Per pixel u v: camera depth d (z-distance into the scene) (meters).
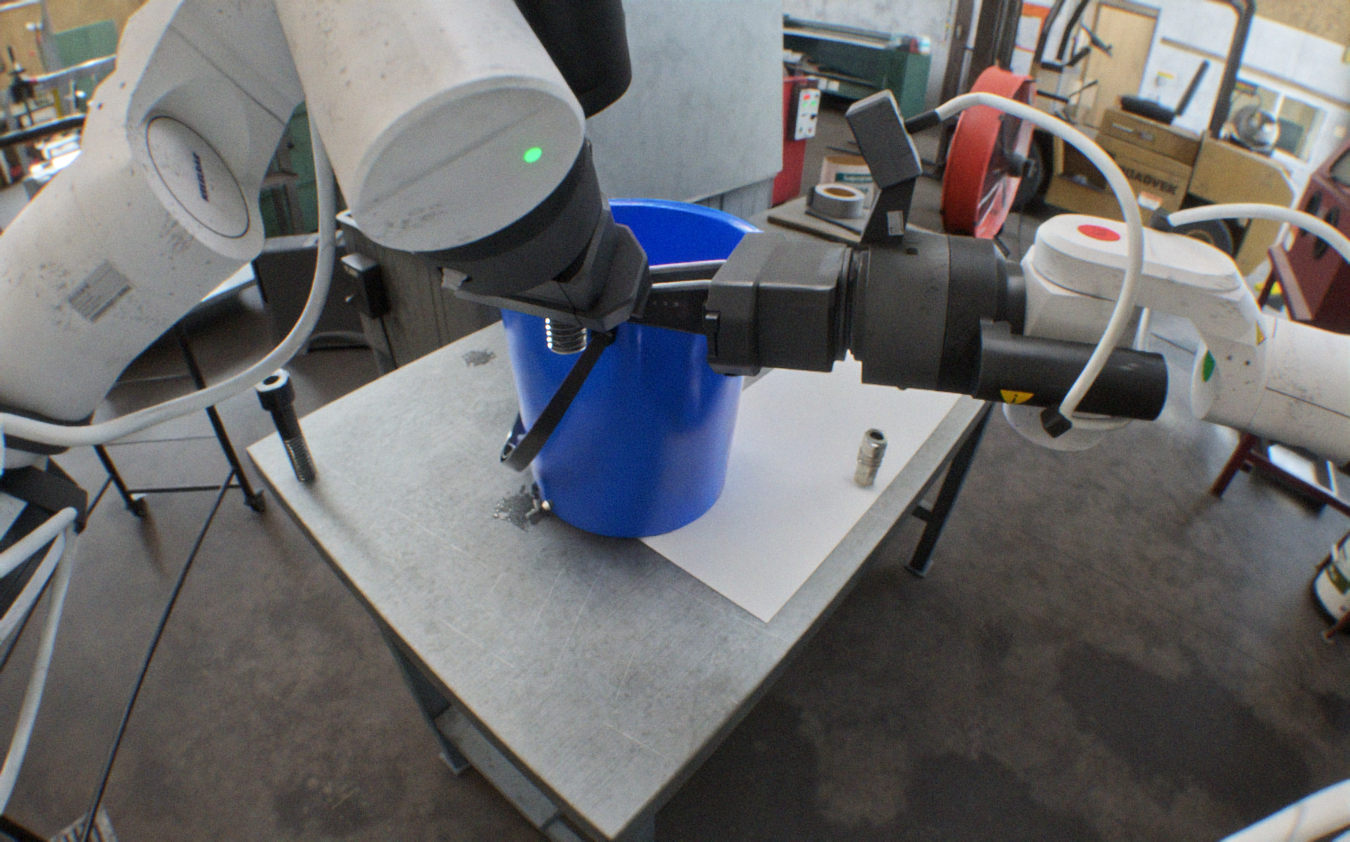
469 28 0.131
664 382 0.537
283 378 0.627
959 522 1.965
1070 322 0.291
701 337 0.522
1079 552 1.869
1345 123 4.400
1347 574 1.519
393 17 0.128
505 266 0.249
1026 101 3.463
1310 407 0.240
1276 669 1.480
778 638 0.576
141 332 0.170
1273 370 0.247
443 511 0.682
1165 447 2.323
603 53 0.196
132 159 0.135
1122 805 1.230
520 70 0.133
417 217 0.159
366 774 1.279
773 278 0.336
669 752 0.489
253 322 2.821
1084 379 0.258
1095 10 7.052
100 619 1.490
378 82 0.127
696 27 1.183
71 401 0.170
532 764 0.474
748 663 0.555
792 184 3.760
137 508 1.767
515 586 0.610
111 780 1.149
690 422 0.580
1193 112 5.518
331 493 0.693
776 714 1.460
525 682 0.531
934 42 7.130
